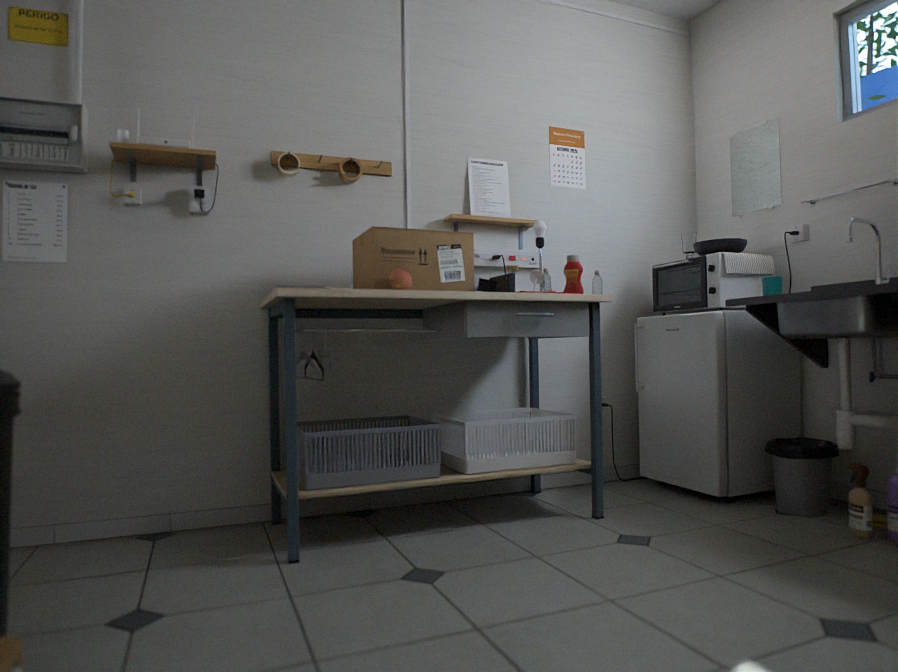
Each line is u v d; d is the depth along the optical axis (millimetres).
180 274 2397
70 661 1349
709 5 3260
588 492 2908
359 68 2689
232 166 2479
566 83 3098
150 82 2367
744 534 2202
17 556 2068
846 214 2601
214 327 2441
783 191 2891
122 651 1398
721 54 3222
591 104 3154
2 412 1332
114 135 2315
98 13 2299
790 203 2857
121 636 1475
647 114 3292
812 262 2756
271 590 1767
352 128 2672
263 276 2517
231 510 2444
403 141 2760
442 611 1609
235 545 2187
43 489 2202
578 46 3132
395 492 2706
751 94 3050
